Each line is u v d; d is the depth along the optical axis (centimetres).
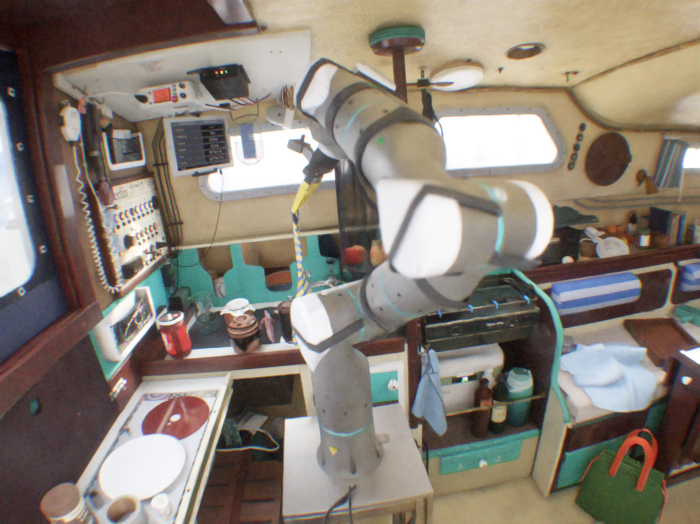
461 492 152.7
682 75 105.1
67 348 78.9
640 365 139.2
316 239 155.5
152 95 97.4
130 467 77.7
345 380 70.5
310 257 157.6
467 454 143.6
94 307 92.9
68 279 86.5
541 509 136.5
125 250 114.4
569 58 112.5
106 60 79.4
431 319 139.7
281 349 123.6
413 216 34.9
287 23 81.1
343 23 84.4
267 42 87.9
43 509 54.2
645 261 162.4
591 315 168.2
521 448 148.9
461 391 159.9
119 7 71.9
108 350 94.9
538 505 138.7
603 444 135.0
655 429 138.4
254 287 159.5
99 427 86.4
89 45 73.6
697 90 109.1
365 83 53.5
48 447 66.1
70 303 88.2
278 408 192.2
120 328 100.1
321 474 78.3
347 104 51.0
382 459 81.2
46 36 71.5
